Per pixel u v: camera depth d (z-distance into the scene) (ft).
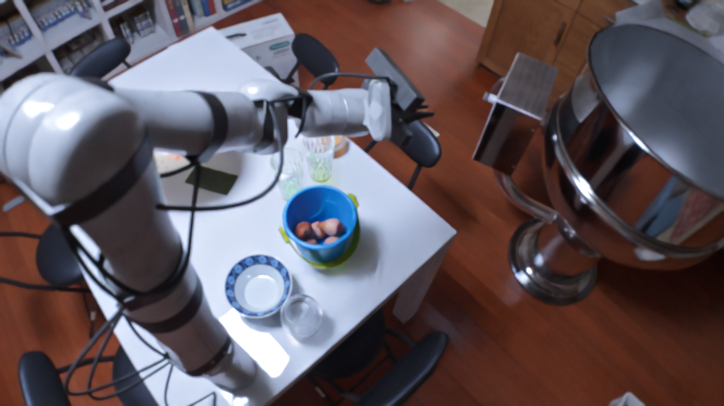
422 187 6.443
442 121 7.212
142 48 7.979
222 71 4.375
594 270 5.692
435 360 2.906
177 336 1.494
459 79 7.842
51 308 5.122
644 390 4.821
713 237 2.890
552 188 3.843
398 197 3.576
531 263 5.623
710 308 5.452
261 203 3.493
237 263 2.965
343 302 3.066
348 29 8.571
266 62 6.506
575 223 3.678
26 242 5.636
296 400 4.744
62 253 4.018
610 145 2.962
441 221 3.465
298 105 1.807
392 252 3.298
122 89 1.084
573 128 3.399
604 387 4.865
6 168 0.752
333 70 4.599
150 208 1.004
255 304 2.965
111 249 0.945
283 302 2.825
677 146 4.245
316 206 3.201
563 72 6.488
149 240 1.054
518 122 3.762
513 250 5.828
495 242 5.978
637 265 3.485
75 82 0.809
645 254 3.220
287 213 2.935
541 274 5.510
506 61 7.316
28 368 2.712
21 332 4.891
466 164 6.722
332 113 1.910
